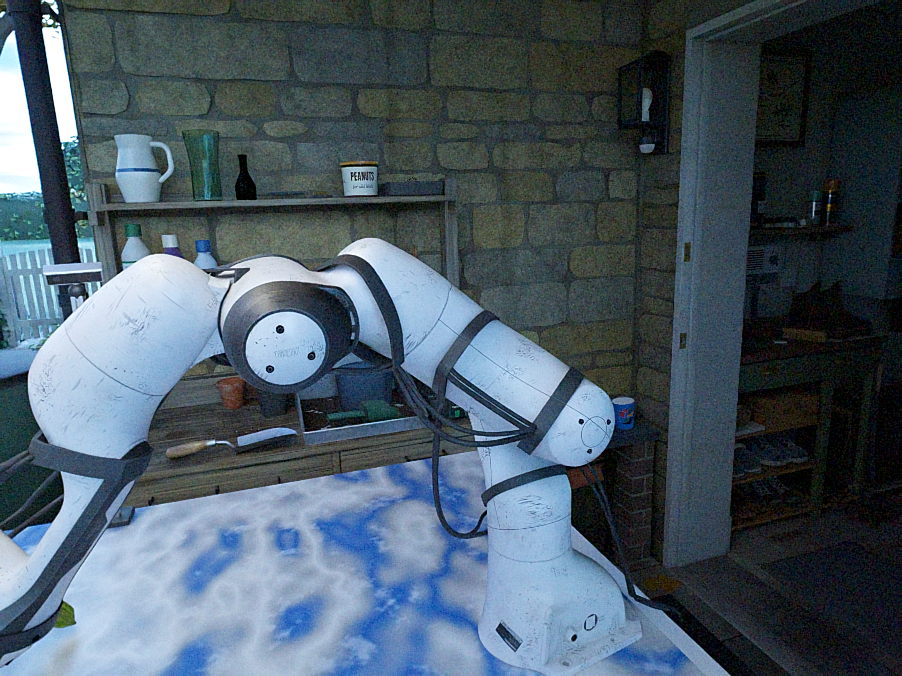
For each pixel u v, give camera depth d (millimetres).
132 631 830
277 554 1008
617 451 2378
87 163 1721
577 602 743
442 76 2002
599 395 635
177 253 1738
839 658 1897
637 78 2049
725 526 2454
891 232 2578
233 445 1506
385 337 596
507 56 2057
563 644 743
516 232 2195
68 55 1658
